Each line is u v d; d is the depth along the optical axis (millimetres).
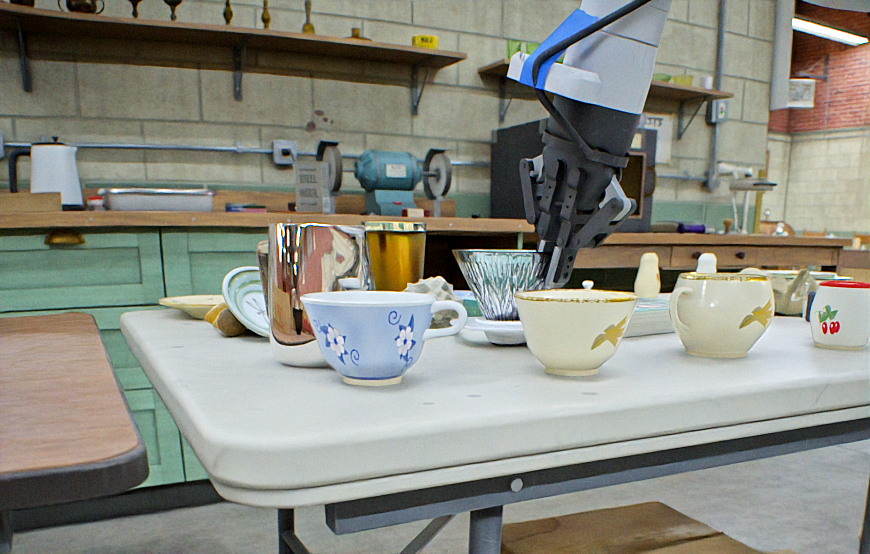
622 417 494
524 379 562
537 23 3110
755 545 2142
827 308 724
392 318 498
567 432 475
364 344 503
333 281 574
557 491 534
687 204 3736
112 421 420
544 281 697
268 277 596
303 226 565
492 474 462
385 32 2826
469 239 2986
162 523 2249
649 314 820
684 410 519
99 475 349
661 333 840
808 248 3356
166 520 2273
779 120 12766
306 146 2797
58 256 1995
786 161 12939
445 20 2923
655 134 2950
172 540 2126
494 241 2816
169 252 2121
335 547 2088
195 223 2096
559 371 581
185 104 2565
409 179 2740
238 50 2592
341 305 490
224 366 598
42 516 2196
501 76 3078
